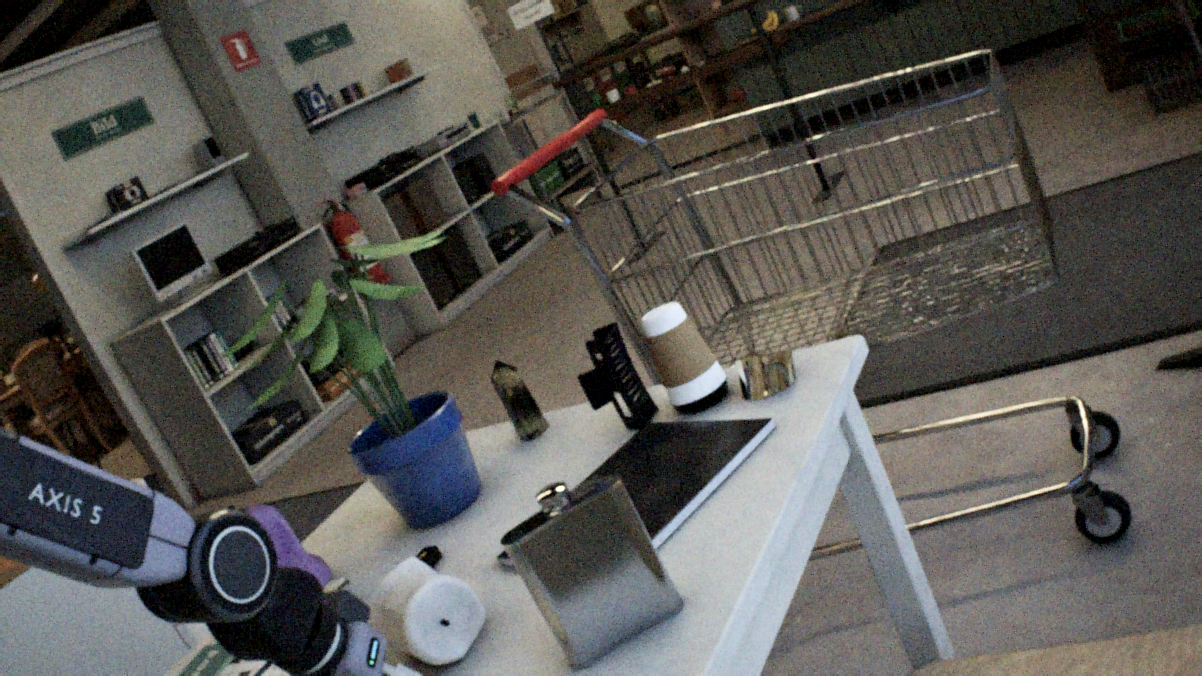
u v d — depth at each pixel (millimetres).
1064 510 1825
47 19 8689
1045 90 4691
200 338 4608
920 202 3975
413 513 1099
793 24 5734
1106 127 3762
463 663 808
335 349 998
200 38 5077
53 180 4469
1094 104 4114
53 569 456
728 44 6198
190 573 490
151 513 478
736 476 899
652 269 1697
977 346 2603
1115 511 1644
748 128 7493
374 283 1046
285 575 541
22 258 13862
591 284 5194
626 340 4062
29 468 427
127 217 4691
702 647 688
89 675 1711
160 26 5155
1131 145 3447
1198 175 2907
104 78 4815
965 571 1810
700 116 9312
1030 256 2970
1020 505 1690
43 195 4409
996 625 1636
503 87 7678
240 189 5401
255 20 5754
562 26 12843
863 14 5777
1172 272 2441
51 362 6985
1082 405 1852
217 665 999
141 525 471
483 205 7040
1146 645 857
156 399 4557
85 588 1734
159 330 4326
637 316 4300
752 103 6302
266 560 526
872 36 5812
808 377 1024
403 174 5823
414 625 785
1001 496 1967
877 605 1844
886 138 5241
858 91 5991
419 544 1077
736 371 1127
